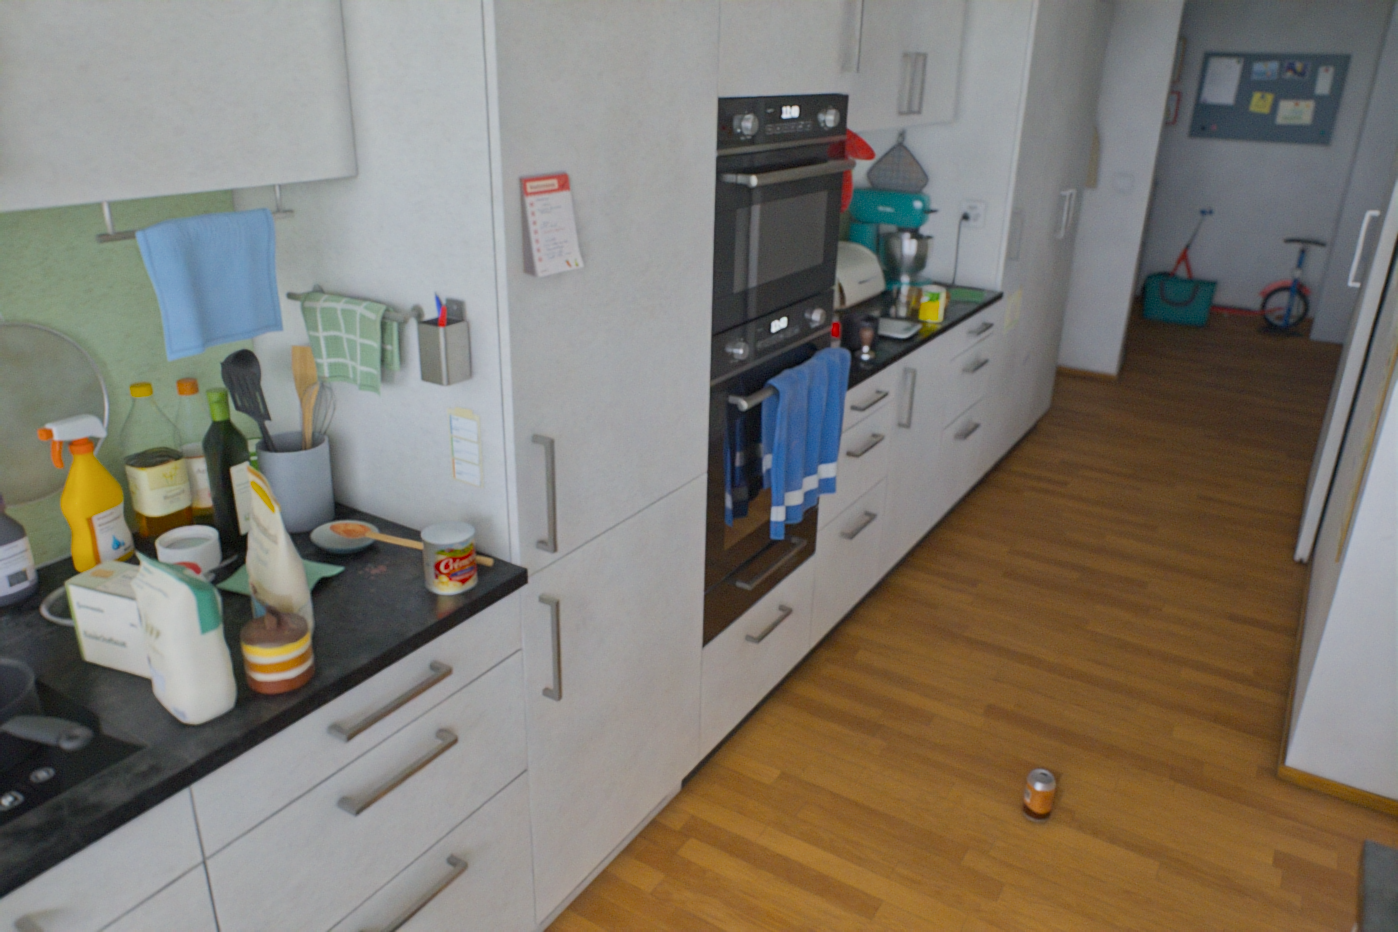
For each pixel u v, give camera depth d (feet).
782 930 7.016
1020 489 14.366
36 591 5.167
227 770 4.218
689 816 8.042
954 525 13.199
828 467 8.400
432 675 5.036
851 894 7.333
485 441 5.429
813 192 7.665
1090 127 14.873
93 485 5.269
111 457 5.642
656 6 5.555
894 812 8.142
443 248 5.161
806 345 8.147
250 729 4.195
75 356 5.361
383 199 5.280
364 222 5.407
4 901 3.532
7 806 3.739
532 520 5.603
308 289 5.818
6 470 5.144
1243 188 24.128
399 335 5.532
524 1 4.709
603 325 5.772
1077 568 12.159
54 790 3.825
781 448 7.583
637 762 7.242
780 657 9.104
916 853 7.728
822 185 7.770
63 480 5.446
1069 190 14.445
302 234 5.700
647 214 5.904
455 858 5.601
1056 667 10.155
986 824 8.040
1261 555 12.605
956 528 13.116
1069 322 19.496
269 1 4.696
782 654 9.129
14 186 3.966
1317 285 23.936
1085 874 7.570
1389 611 7.844
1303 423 17.352
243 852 4.383
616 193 5.612
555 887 6.654
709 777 8.481
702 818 8.024
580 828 6.763
